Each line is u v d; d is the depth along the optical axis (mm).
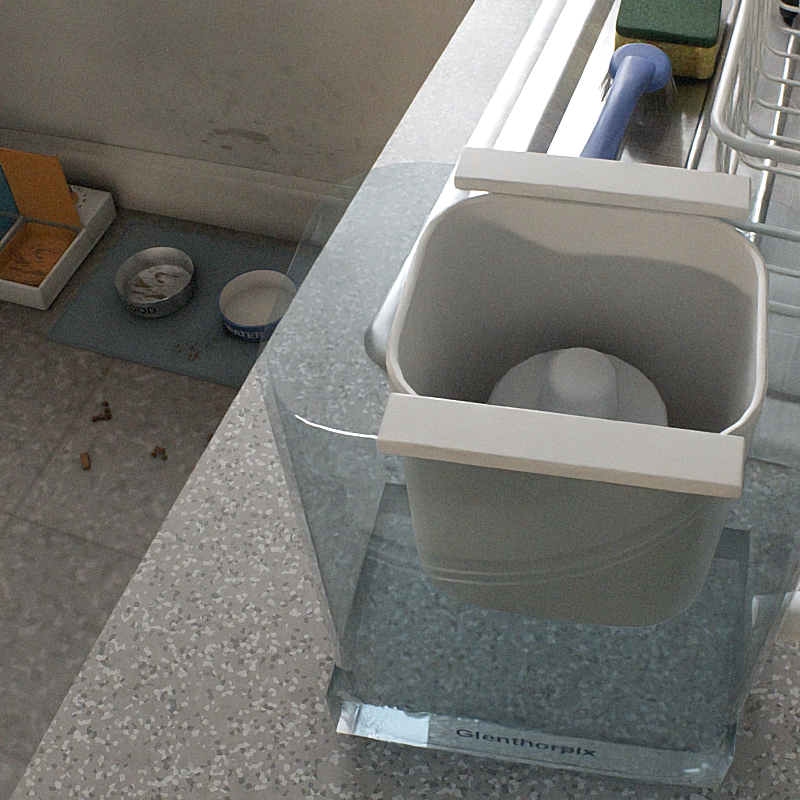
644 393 354
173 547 515
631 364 389
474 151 355
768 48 699
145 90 1869
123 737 456
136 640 485
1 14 1846
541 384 345
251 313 1884
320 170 1870
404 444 285
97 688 471
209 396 1785
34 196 1959
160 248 1949
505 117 696
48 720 1444
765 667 458
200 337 1863
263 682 470
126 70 1849
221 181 1953
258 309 1889
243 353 1834
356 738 452
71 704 467
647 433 282
